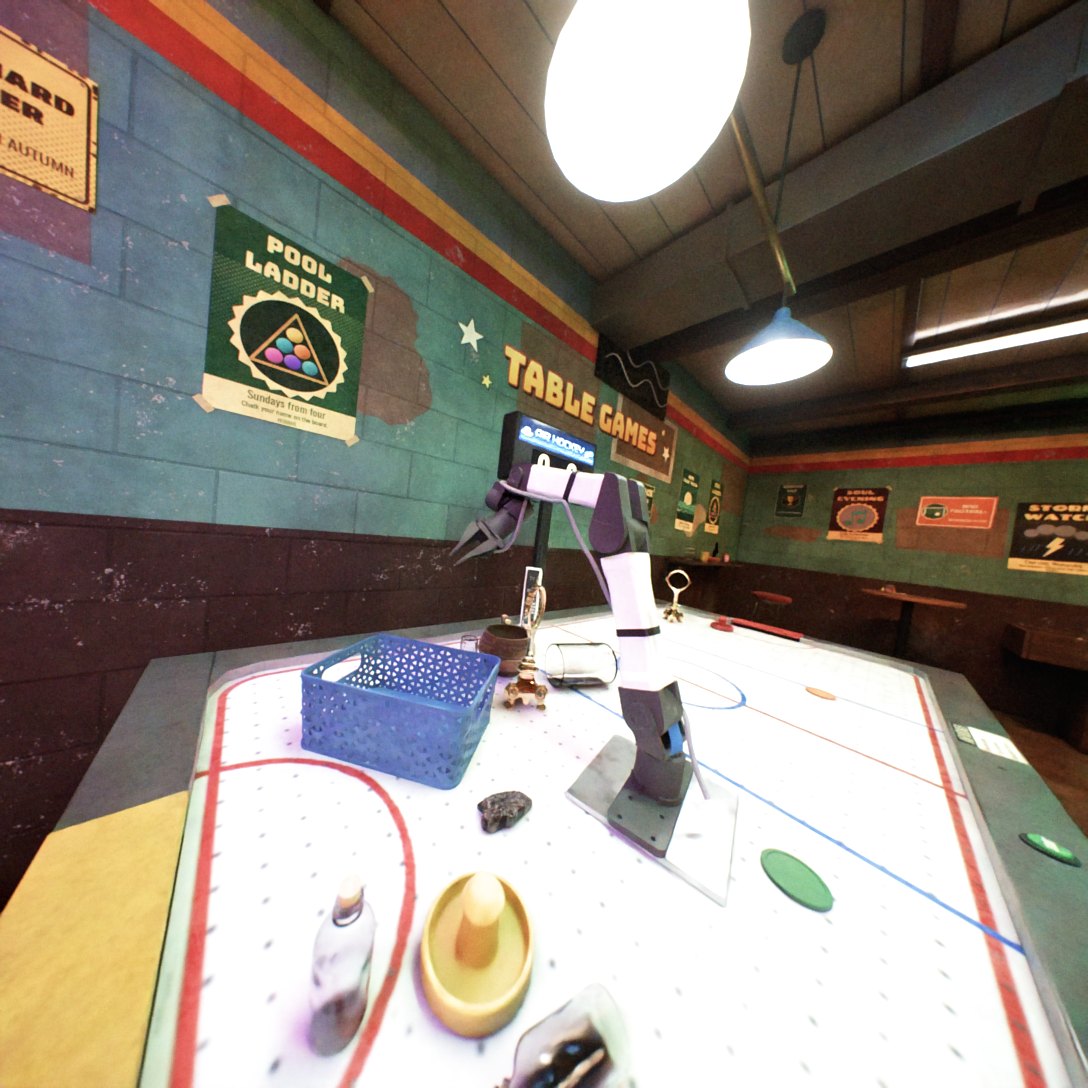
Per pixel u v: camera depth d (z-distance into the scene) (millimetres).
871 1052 241
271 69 972
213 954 253
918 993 278
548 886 329
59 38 742
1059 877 383
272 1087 198
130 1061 187
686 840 389
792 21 957
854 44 986
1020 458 2881
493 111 1245
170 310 897
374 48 1113
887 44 979
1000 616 2914
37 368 772
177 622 977
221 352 971
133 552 904
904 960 301
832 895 347
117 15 788
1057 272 1618
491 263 1524
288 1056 210
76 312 799
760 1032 245
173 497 942
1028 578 2821
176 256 893
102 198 804
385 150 1189
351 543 1267
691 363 2783
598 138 617
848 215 1212
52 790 859
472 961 255
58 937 234
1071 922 332
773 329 1098
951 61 997
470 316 1485
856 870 385
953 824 475
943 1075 234
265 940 264
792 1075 226
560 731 589
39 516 798
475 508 1623
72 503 828
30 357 765
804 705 812
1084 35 817
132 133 822
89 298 809
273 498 1093
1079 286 1679
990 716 823
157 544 932
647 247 1741
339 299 1149
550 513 1326
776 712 758
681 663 1006
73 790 883
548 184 1483
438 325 1393
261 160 980
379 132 1171
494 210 1503
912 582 3304
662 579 3089
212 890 293
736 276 1535
